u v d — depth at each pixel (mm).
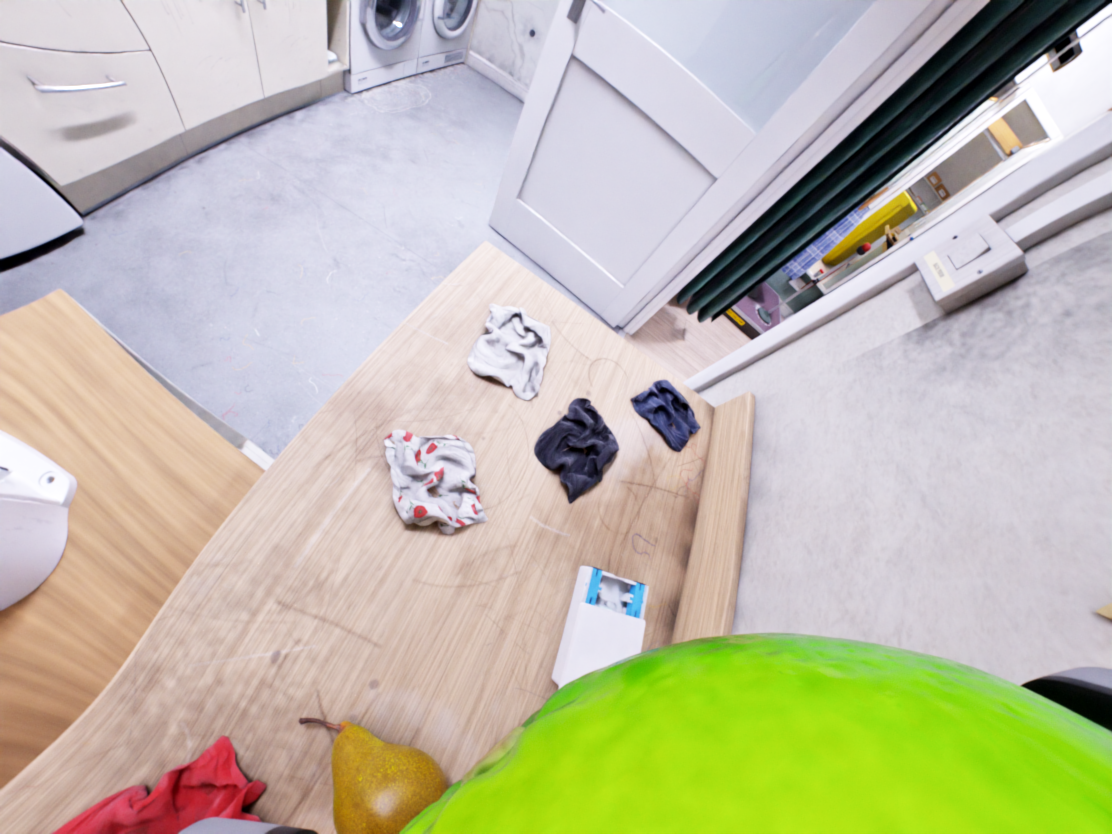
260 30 950
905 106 811
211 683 185
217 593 208
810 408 387
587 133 1140
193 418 318
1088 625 114
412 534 287
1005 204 236
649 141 1070
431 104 1841
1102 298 158
